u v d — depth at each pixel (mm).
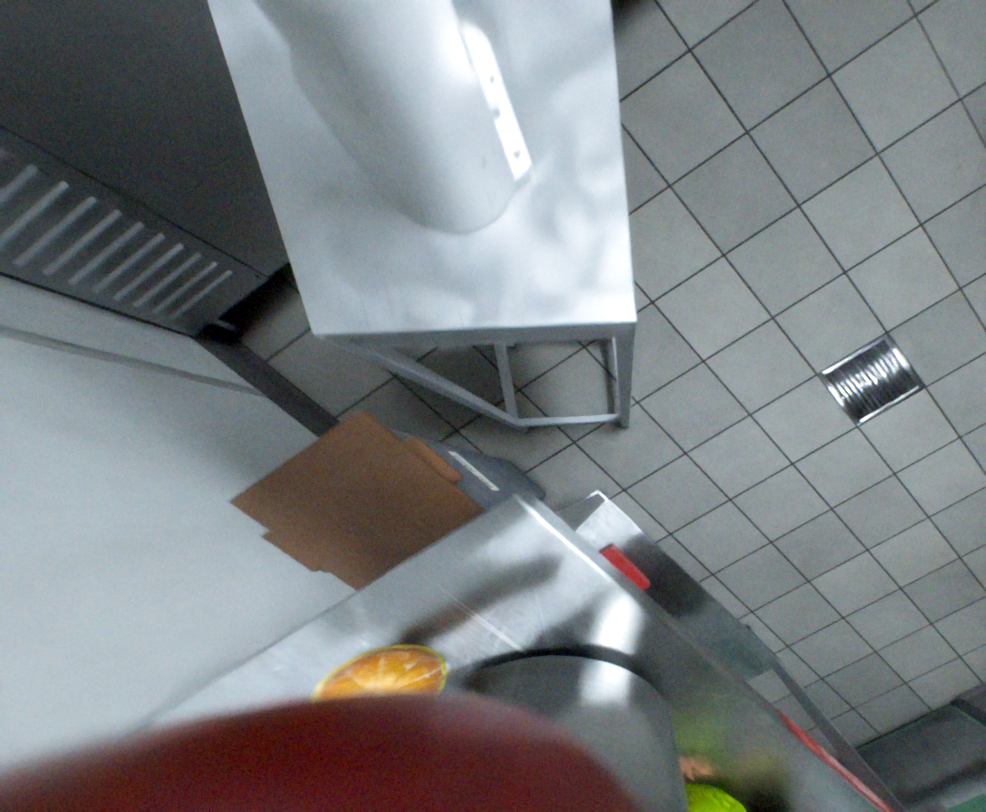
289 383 981
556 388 1017
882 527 1186
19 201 520
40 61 433
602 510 883
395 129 236
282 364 967
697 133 870
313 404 999
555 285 338
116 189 560
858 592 1252
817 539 1187
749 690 286
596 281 338
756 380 1037
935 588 1262
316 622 232
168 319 768
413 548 527
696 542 1170
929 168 912
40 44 424
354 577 535
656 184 894
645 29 812
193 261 696
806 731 1421
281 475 489
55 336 569
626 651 249
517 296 339
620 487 1108
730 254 945
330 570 530
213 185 616
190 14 459
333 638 235
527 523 220
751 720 271
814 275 968
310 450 481
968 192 931
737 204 914
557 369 1003
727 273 957
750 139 878
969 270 982
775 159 891
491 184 295
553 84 297
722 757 280
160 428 582
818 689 1363
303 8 176
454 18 229
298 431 867
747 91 852
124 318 719
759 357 1020
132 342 684
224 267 737
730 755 280
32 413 457
